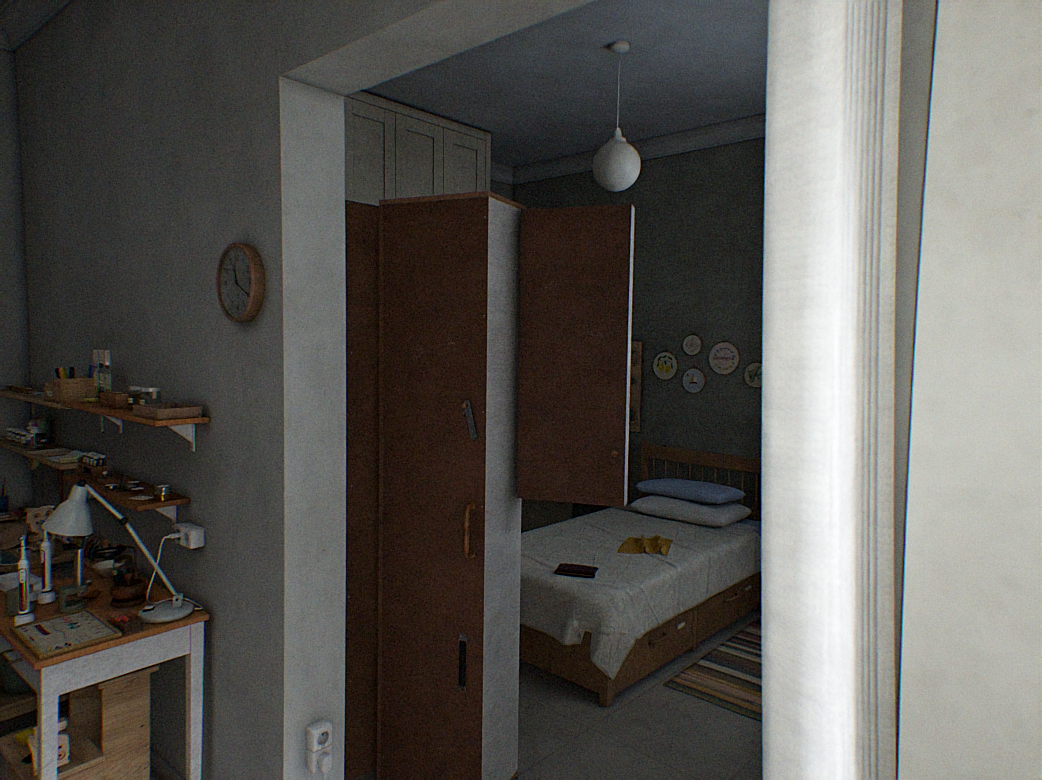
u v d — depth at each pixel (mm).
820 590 791
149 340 2710
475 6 1577
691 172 5163
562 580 3507
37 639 2200
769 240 846
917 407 822
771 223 843
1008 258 761
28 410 3750
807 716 807
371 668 2620
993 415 775
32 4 3278
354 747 2585
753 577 4412
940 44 796
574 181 5873
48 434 3502
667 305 5334
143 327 2742
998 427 773
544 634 3520
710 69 3967
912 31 957
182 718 2626
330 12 1838
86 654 2154
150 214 2651
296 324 2093
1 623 2337
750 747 2989
